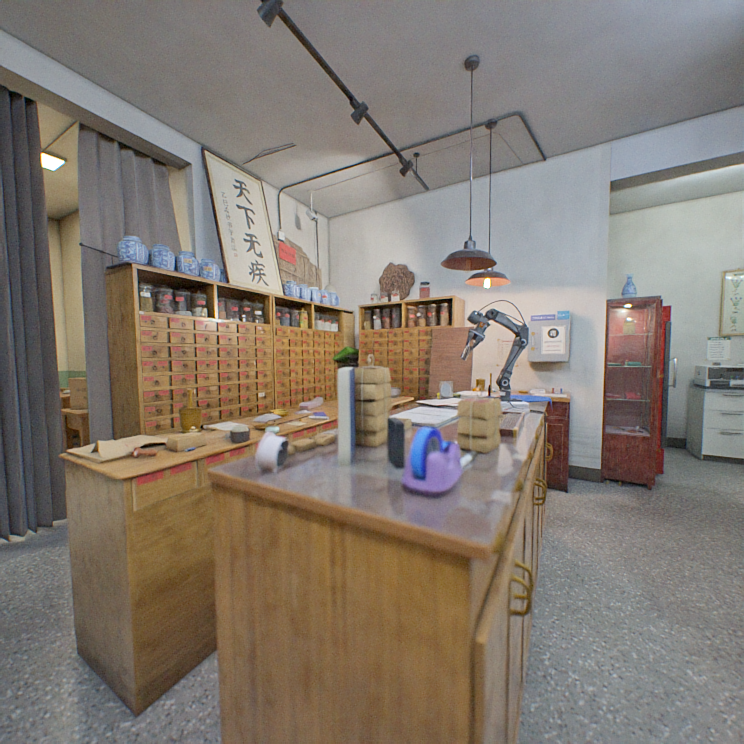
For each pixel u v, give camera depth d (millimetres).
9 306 2219
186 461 1281
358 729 669
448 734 570
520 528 961
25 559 2073
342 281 4654
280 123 2798
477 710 556
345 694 681
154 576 1196
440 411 1668
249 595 821
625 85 2430
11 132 2191
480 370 3765
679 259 4325
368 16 1924
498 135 2969
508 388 1977
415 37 2053
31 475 2312
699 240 4220
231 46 2104
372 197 4107
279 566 760
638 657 1372
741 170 3565
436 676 575
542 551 2118
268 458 819
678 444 4429
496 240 3604
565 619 1571
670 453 4201
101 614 1256
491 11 1901
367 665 649
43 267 2381
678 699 1204
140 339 2289
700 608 1634
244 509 813
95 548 1251
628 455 3132
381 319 4163
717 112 2702
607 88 2456
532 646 1427
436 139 2989
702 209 4191
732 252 4078
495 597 646
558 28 2003
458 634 551
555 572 1912
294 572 737
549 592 1751
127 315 2305
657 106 2638
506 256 3562
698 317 4264
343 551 664
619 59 2216
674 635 1478
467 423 1015
